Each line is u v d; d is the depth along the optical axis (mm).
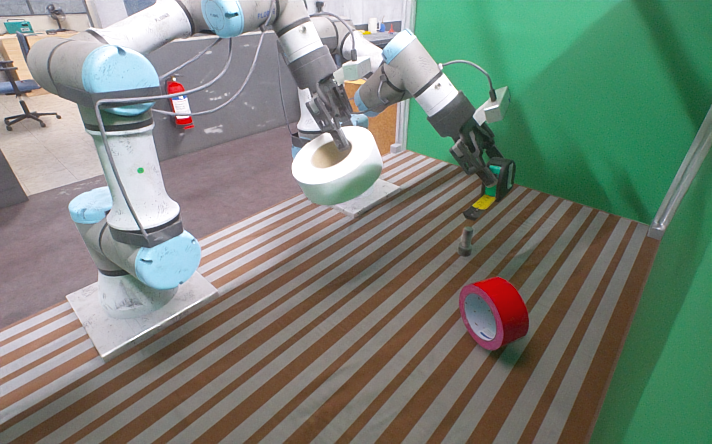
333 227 903
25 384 546
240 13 505
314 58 594
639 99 826
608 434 374
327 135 690
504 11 939
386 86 644
